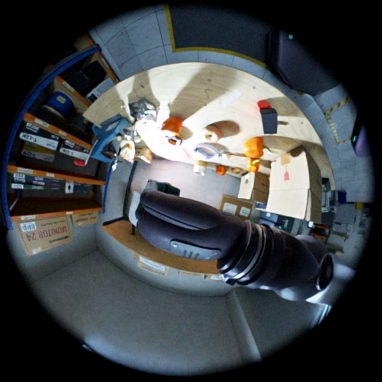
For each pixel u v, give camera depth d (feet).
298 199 0.327
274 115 0.183
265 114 0.221
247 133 0.652
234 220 0.171
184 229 0.170
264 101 0.198
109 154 0.462
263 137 0.568
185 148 1.518
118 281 1.475
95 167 2.515
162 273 1.287
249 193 1.426
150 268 1.287
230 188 2.264
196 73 0.195
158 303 1.181
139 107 0.513
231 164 1.601
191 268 1.209
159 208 0.170
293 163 0.408
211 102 0.452
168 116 0.739
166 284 2.134
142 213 0.198
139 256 1.287
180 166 2.412
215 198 2.280
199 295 1.940
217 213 0.177
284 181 0.565
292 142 0.323
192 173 2.373
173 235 0.168
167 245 0.179
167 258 1.379
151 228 0.178
